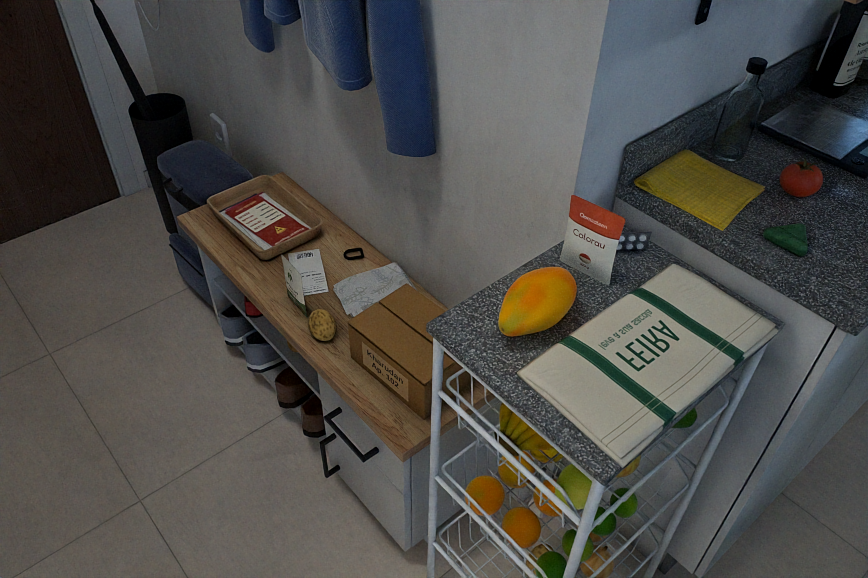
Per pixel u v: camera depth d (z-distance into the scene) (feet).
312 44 4.595
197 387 6.648
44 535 5.588
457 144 4.347
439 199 4.764
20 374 6.740
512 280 3.600
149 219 8.436
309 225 5.955
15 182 7.831
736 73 4.257
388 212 5.375
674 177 3.971
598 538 5.005
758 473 4.155
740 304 3.436
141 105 7.044
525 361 3.217
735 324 3.340
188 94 7.588
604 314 3.402
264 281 5.485
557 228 3.978
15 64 7.206
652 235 3.973
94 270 7.789
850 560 5.501
